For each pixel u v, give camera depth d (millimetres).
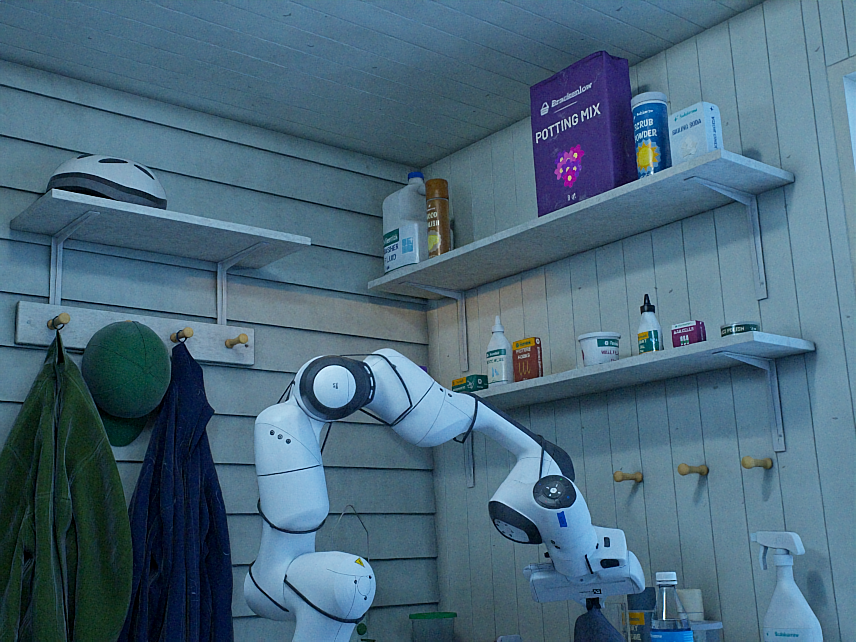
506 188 2764
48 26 2195
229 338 2519
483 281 2750
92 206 2136
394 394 1760
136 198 2208
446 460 2829
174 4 2126
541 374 2354
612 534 1821
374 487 2732
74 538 2123
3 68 2324
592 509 2416
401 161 2995
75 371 2196
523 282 2675
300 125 2725
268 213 2691
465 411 1803
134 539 2217
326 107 2625
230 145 2665
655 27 2296
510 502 1786
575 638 1917
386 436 2791
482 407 1831
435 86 2533
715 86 2281
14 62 2342
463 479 2768
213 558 2311
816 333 2033
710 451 2188
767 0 2205
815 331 2035
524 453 1862
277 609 1724
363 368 1728
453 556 2766
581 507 1736
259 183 2687
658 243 2353
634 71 2465
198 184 2582
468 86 2540
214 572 2301
